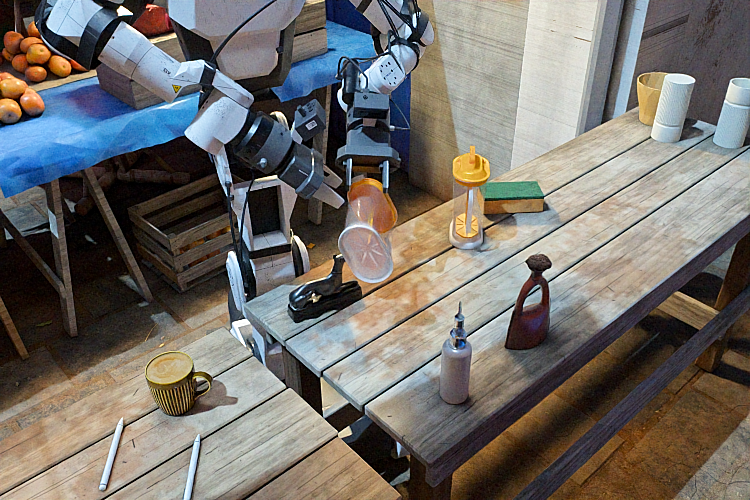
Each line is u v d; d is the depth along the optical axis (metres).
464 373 1.147
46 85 2.454
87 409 1.226
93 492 1.084
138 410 1.223
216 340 1.371
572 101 2.503
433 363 1.270
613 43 2.230
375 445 1.927
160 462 1.132
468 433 1.139
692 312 2.252
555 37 2.452
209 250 2.705
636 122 2.117
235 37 1.377
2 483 1.100
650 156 1.932
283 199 1.631
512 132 2.776
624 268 1.504
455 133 3.027
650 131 2.064
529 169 1.877
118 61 1.072
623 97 2.342
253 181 1.657
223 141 1.161
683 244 1.578
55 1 1.098
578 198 1.748
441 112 3.042
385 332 1.346
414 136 3.243
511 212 1.690
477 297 1.426
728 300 2.162
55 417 1.211
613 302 1.409
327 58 2.672
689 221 1.657
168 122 2.308
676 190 1.777
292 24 1.445
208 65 1.122
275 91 2.555
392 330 1.345
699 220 1.660
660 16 2.238
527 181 1.729
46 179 2.104
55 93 2.400
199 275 2.721
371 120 1.339
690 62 2.533
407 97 3.246
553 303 1.409
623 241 1.590
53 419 1.207
